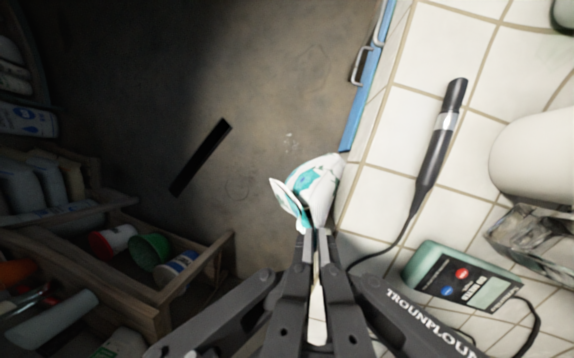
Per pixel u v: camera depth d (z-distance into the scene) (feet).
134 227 3.550
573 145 0.287
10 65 3.074
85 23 3.154
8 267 1.619
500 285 0.480
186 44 3.005
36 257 1.746
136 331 1.740
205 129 3.427
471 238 0.553
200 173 3.723
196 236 4.242
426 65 0.440
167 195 4.043
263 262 4.122
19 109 3.380
